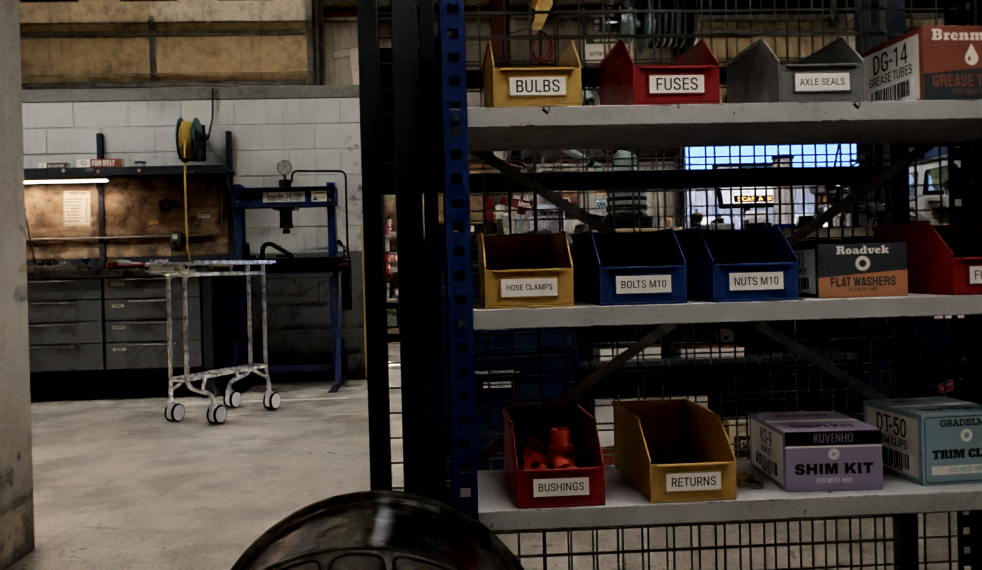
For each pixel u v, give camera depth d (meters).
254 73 10.753
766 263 1.445
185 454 4.237
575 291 1.684
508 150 1.704
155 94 6.895
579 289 1.637
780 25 11.125
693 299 1.551
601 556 2.596
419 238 1.725
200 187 6.886
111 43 10.656
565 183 1.825
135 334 6.172
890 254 1.500
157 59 10.688
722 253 1.717
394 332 10.441
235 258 6.505
